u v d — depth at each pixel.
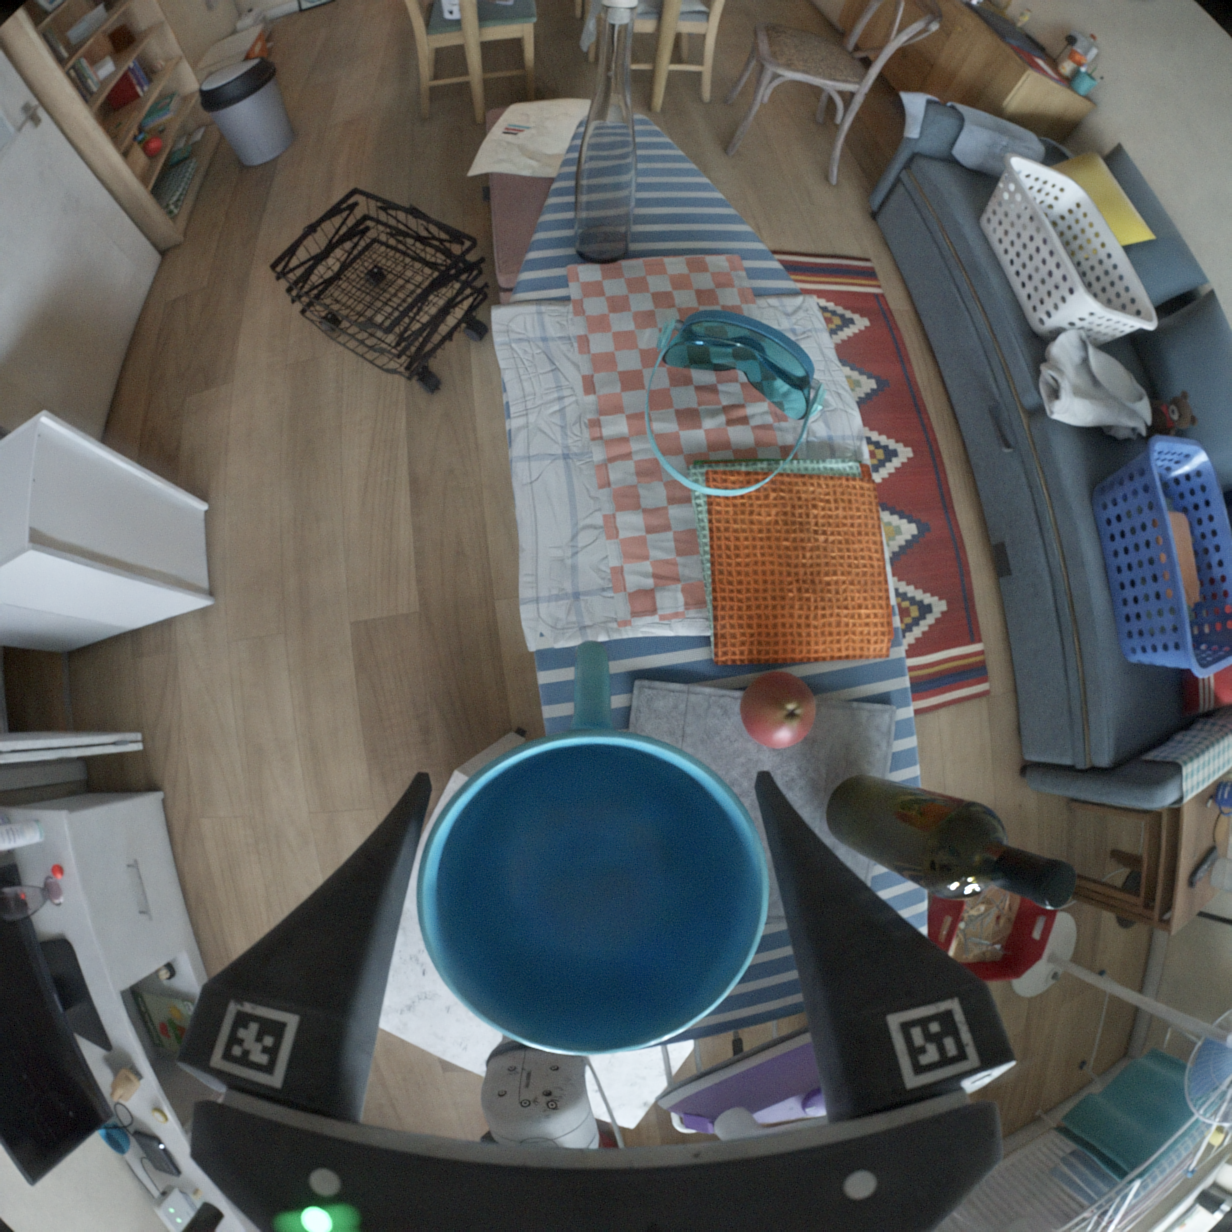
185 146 1.488
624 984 0.185
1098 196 1.007
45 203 0.798
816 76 1.232
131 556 1.050
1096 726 1.121
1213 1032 0.604
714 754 0.541
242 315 1.496
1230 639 0.899
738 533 0.560
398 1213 0.056
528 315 0.585
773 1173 0.065
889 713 0.557
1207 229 0.836
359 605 1.424
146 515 1.127
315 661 1.400
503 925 0.195
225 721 1.363
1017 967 1.328
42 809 0.866
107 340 1.329
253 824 1.337
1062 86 0.972
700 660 0.555
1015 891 0.280
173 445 1.435
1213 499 0.916
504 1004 0.159
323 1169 0.060
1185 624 0.835
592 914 0.209
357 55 1.688
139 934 1.016
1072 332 1.073
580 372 0.580
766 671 0.558
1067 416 1.113
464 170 1.603
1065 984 1.415
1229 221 0.723
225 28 1.526
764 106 1.740
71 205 0.916
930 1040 0.087
